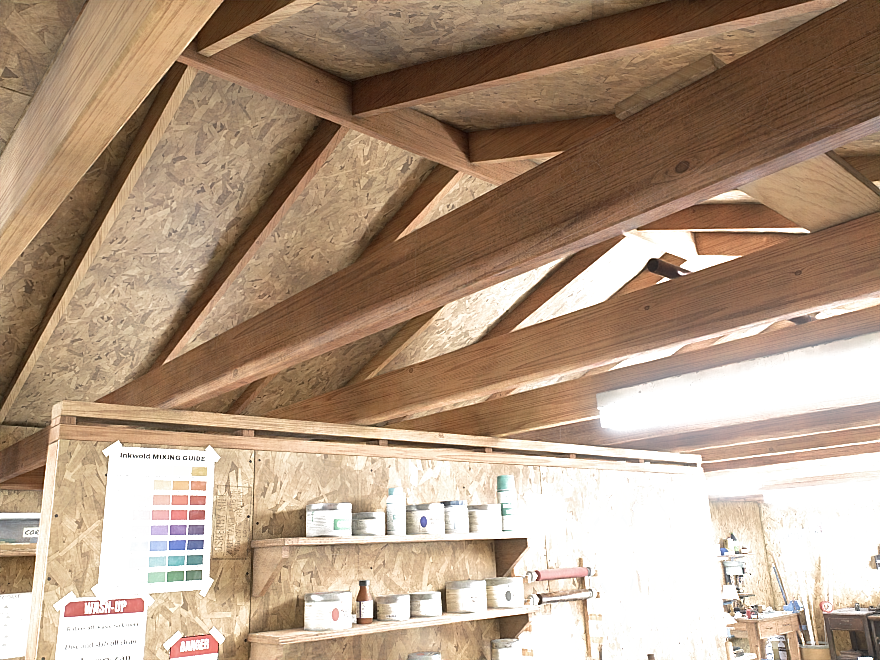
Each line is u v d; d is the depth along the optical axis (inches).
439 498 100.43
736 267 58.64
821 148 31.48
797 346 78.02
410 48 94.88
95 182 115.77
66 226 121.30
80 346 146.99
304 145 121.32
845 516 329.74
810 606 328.07
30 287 130.19
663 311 63.06
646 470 133.50
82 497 71.58
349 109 111.25
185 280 139.82
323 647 84.11
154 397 83.55
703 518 141.34
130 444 75.71
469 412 114.44
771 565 350.60
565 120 111.00
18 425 163.00
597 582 117.20
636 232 156.83
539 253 41.80
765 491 294.43
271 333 64.68
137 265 133.08
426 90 97.57
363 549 90.69
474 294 170.85
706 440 135.82
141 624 72.20
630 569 123.28
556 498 115.65
